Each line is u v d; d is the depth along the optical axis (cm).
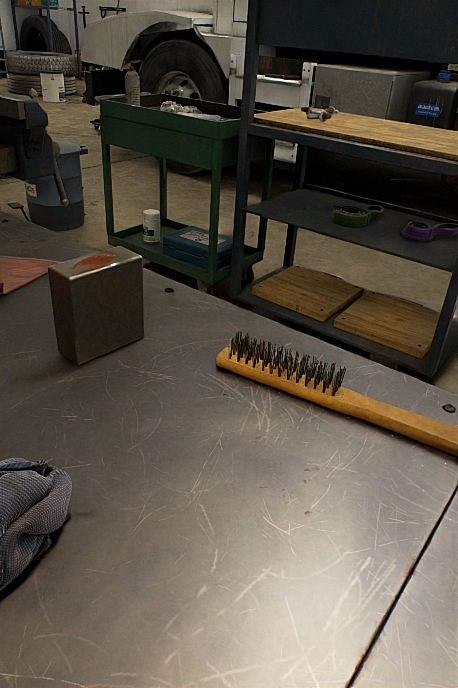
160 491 41.7
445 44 163.3
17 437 45.9
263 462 45.2
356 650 32.0
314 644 32.2
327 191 260.0
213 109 261.2
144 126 237.0
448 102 327.1
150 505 40.5
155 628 32.4
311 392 51.9
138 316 59.2
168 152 234.3
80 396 51.3
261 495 42.0
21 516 34.3
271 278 264.7
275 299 249.3
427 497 42.9
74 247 82.8
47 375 53.9
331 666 31.1
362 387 55.4
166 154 235.4
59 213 330.5
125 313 57.5
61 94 782.9
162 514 39.8
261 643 32.0
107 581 34.9
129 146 247.3
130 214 372.8
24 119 94.4
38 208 328.6
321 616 33.7
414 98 337.8
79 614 32.9
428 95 332.2
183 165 465.5
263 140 245.8
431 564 37.5
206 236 272.5
